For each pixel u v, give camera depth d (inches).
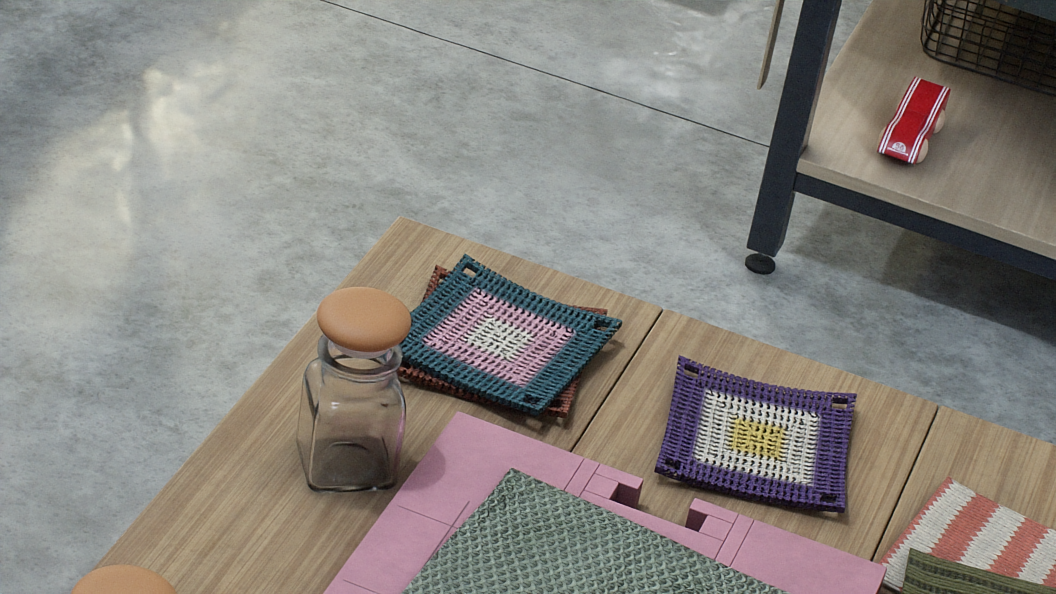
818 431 60.04
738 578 53.70
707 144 127.50
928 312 117.52
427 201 119.07
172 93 123.95
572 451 58.11
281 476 55.72
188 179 117.60
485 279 62.50
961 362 114.42
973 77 123.31
